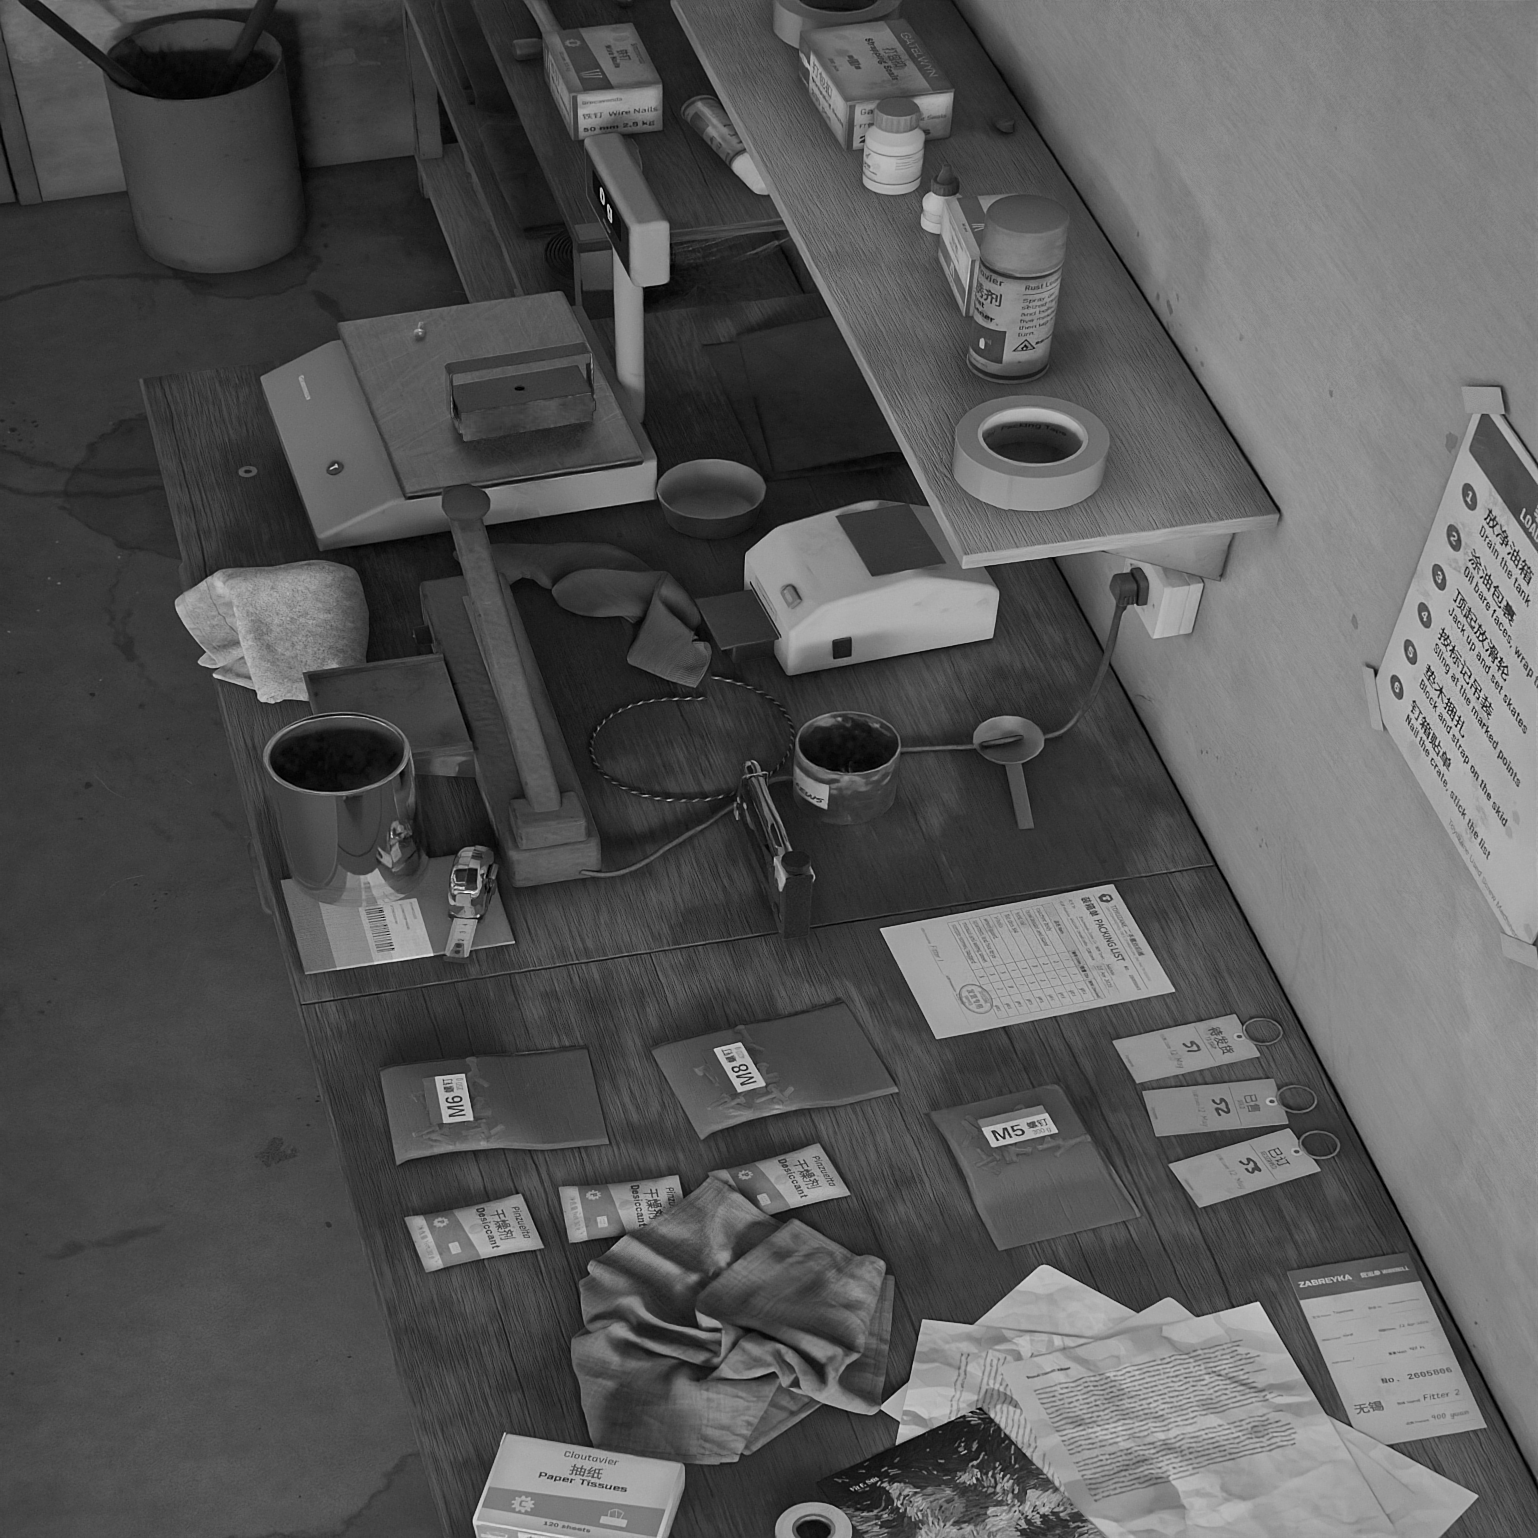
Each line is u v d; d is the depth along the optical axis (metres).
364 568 3.067
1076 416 2.432
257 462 3.173
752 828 2.811
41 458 4.336
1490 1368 2.426
